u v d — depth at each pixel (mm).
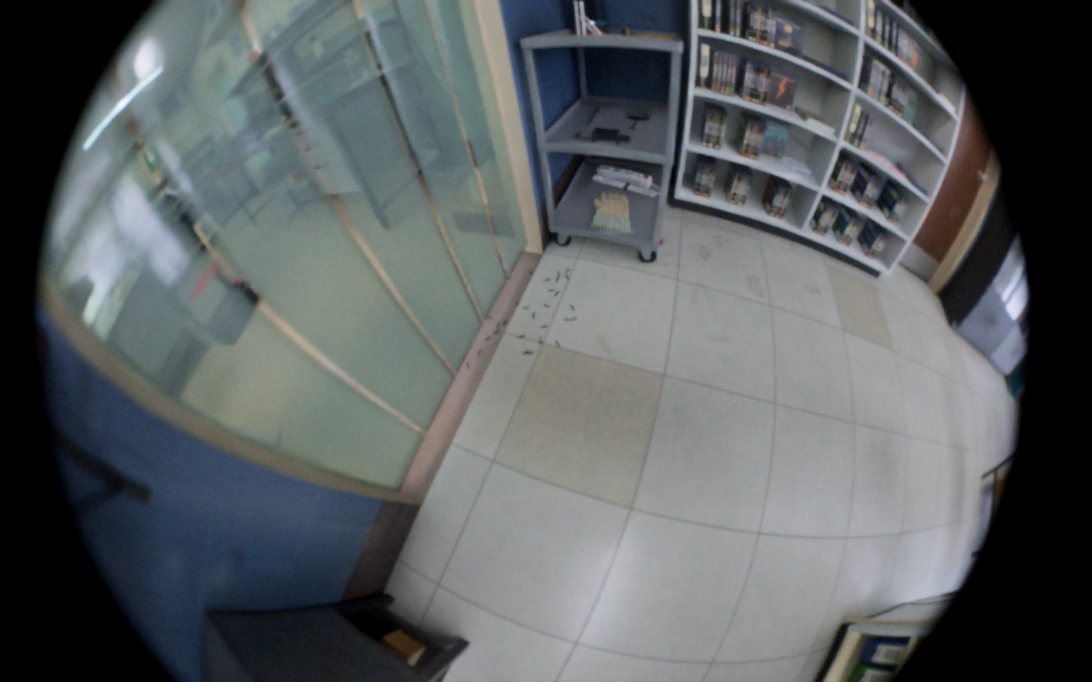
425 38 1079
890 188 583
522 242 1211
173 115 1256
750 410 755
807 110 704
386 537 608
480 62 632
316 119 951
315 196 2184
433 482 792
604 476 743
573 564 625
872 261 838
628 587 566
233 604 181
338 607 407
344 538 468
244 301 1360
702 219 1230
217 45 850
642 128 902
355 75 1335
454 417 895
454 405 917
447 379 971
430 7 908
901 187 575
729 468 682
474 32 552
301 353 1145
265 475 304
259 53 982
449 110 1472
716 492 655
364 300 1250
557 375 926
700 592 513
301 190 2440
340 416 947
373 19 971
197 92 1357
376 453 858
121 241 618
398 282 1272
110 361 94
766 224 1112
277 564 300
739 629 410
